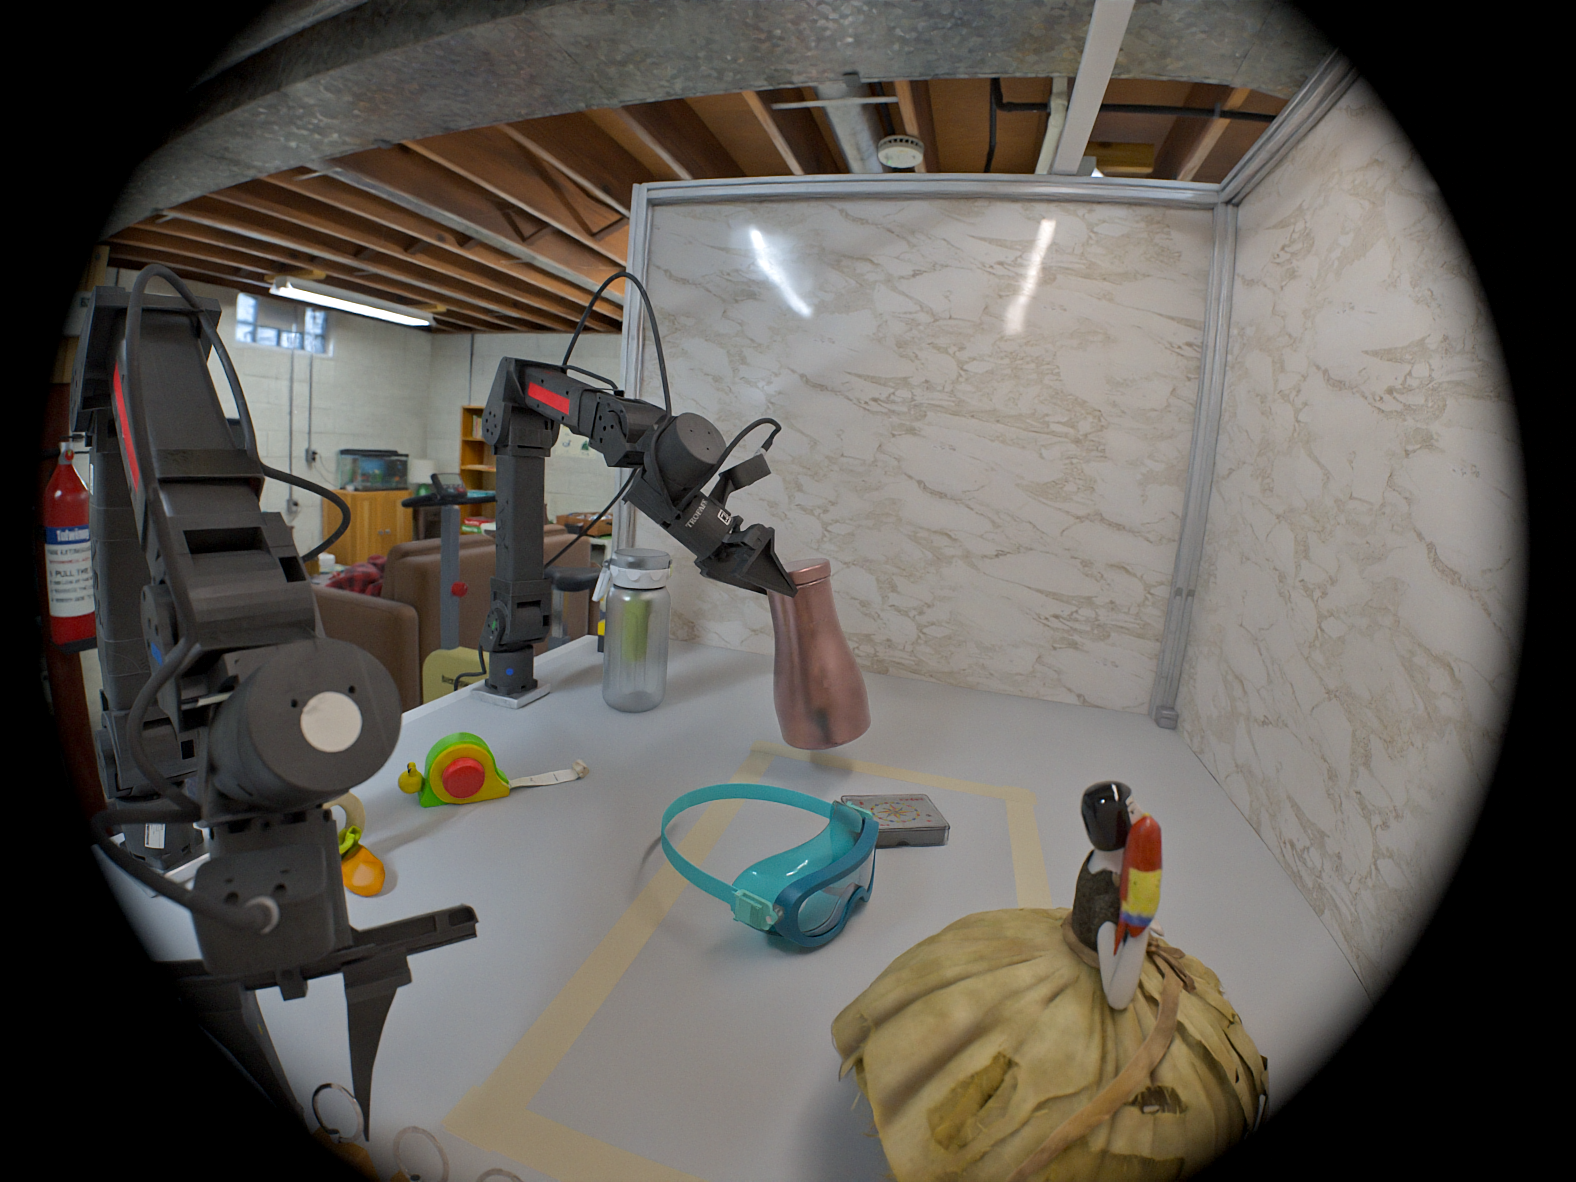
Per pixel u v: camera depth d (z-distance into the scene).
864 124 1.855
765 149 2.433
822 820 0.664
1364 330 0.561
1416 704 0.441
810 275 1.119
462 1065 0.342
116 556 0.381
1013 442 1.060
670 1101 0.338
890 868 0.589
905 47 1.050
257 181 2.500
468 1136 0.296
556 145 2.095
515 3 1.005
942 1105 0.250
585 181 2.289
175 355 0.337
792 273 1.127
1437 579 0.434
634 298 1.181
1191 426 0.983
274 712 0.225
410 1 1.070
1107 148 2.013
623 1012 0.401
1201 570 0.963
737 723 0.892
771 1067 0.369
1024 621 1.085
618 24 1.038
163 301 0.340
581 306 5.003
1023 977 0.299
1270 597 0.727
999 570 1.087
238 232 2.987
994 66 1.077
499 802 0.639
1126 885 0.275
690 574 1.242
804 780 0.747
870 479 1.129
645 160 2.597
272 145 1.476
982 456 1.075
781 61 1.129
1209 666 0.886
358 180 2.394
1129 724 0.996
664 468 0.627
